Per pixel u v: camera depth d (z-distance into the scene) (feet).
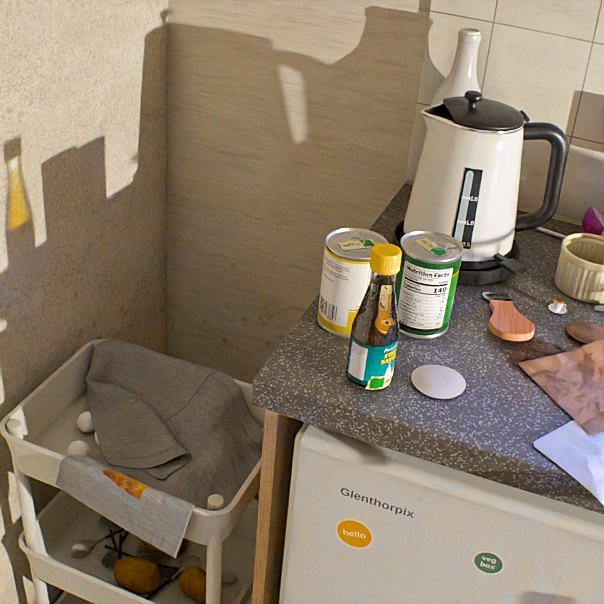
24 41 3.721
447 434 2.940
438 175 3.694
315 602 3.634
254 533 5.045
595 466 2.837
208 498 3.806
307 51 4.626
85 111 4.332
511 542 3.062
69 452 4.262
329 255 3.277
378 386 3.102
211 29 4.778
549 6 4.008
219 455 4.247
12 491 4.597
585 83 4.114
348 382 3.152
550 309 3.688
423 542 3.226
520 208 4.541
